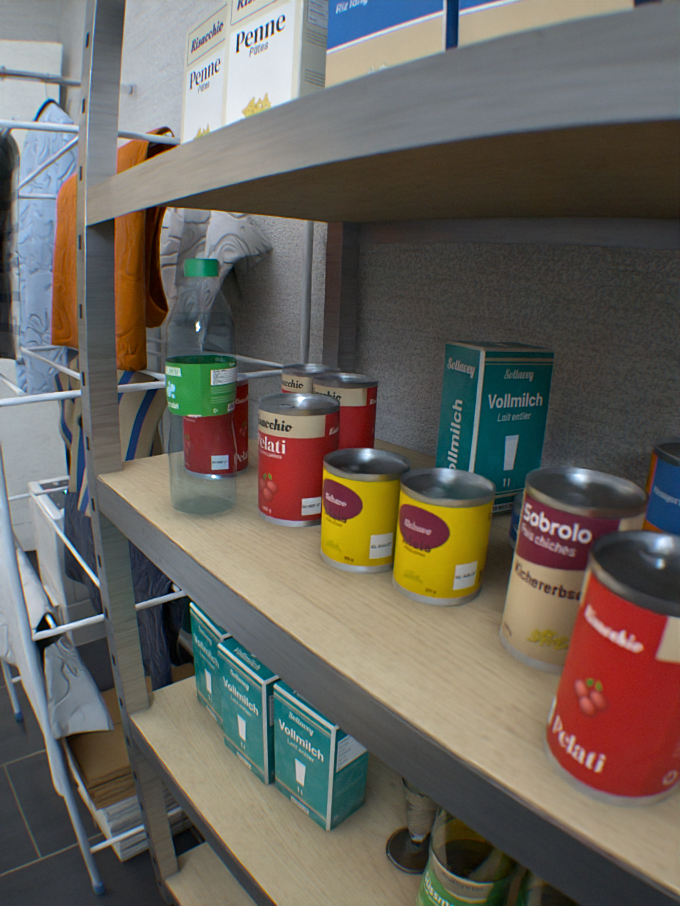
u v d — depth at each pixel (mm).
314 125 269
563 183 397
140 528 540
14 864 896
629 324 546
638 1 230
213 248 967
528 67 178
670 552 243
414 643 355
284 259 970
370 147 244
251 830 568
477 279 683
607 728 219
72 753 946
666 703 204
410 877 514
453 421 555
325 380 670
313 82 411
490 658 339
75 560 1256
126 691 722
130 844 951
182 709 759
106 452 636
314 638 357
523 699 300
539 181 402
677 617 195
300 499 518
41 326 1269
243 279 1076
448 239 687
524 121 185
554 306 610
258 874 512
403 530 406
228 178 335
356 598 407
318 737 546
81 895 861
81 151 547
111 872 922
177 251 1083
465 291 700
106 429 630
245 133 315
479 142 310
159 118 1271
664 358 524
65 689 767
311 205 627
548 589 314
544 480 346
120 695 735
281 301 994
